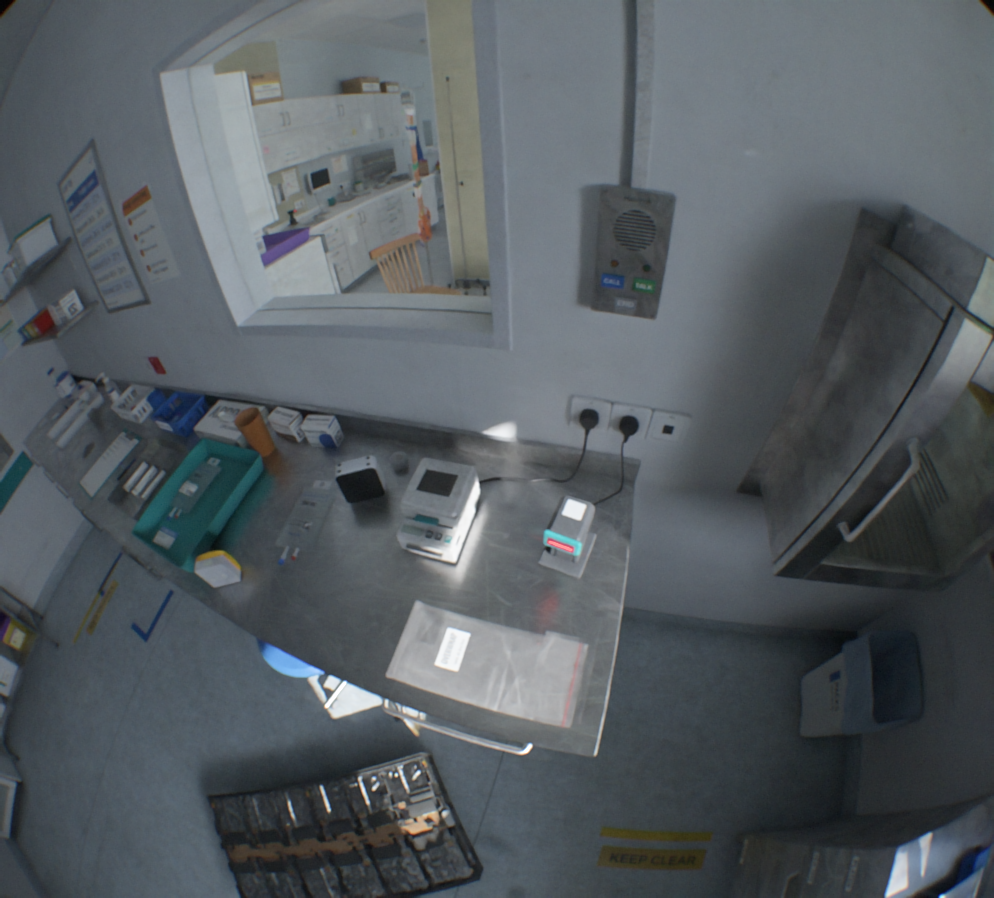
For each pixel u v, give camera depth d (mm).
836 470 486
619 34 294
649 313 580
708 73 298
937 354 256
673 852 839
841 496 462
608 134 414
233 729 1183
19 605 1161
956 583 676
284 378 1002
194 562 745
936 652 671
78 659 1229
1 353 986
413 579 753
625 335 652
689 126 367
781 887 425
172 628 1474
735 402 674
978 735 304
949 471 543
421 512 740
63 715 957
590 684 597
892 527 633
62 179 519
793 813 814
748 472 781
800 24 175
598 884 795
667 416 738
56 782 636
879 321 376
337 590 737
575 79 363
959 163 169
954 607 653
